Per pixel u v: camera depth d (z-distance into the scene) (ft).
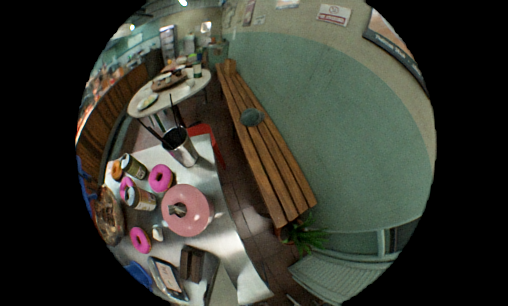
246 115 2.804
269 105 3.155
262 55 2.645
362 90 0.803
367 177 0.942
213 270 0.473
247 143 2.569
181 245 0.552
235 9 2.873
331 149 1.563
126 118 3.570
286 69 2.016
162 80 1.839
